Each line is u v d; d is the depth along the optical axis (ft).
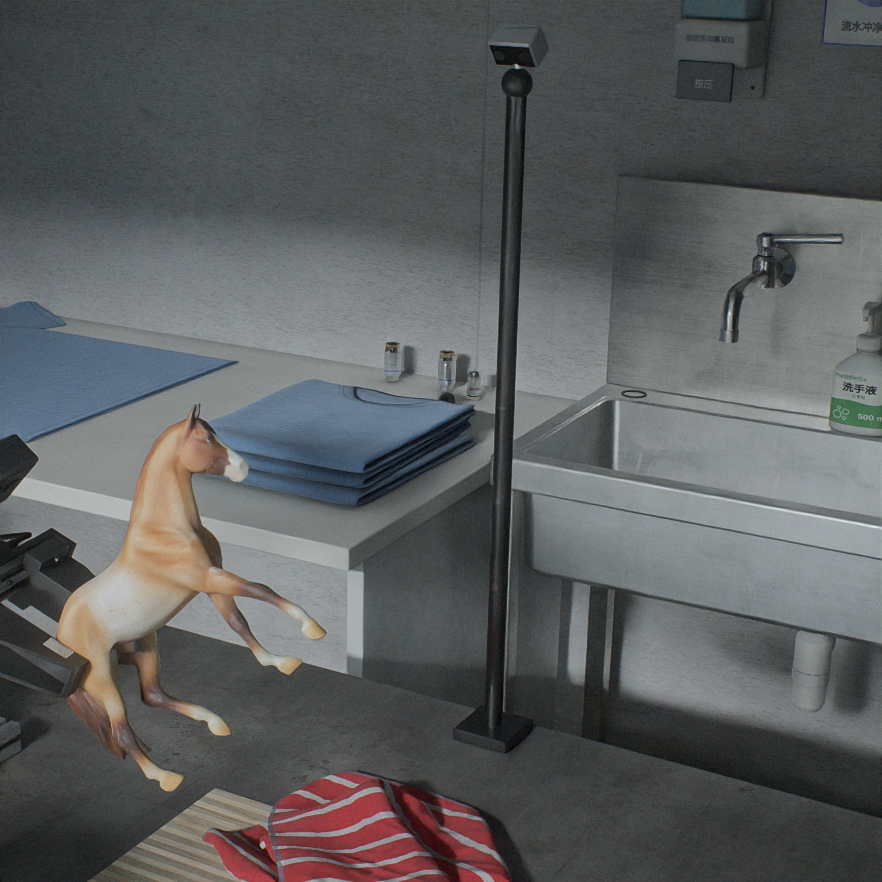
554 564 7.105
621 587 6.985
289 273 9.074
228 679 5.556
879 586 6.429
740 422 7.606
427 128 8.438
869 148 7.418
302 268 9.025
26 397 8.157
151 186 9.360
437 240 8.583
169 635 5.886
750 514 6.494
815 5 7.364
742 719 8.485
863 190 7.480
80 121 9.476
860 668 8.103
